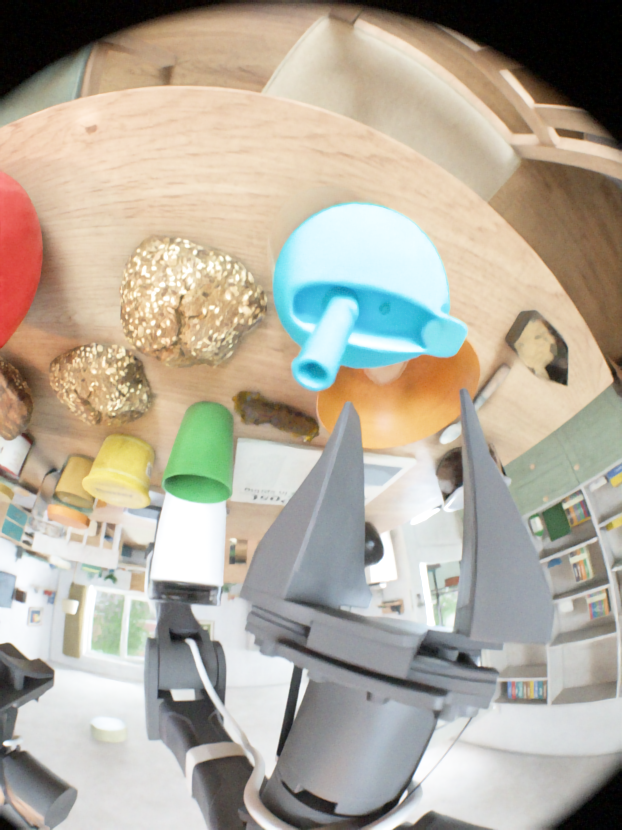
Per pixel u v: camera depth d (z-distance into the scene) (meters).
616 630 0.534
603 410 0.875
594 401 0.936
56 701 1.704
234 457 0.374
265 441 0.338
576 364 0.198
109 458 0.288
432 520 2.092
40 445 0.327
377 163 0.092
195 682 0.216
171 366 0.210
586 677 0.637
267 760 1.577
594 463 0.935
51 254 0.116
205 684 0.201
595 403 0.930
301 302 0.078
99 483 0.278
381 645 0.053
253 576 0.083
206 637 0.269
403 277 0.058
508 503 0.052
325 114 0.067
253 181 0.105
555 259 0.526
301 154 0.091
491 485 0.057
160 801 0.739
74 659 3.168
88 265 0.134
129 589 4.204
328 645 0.060
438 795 0.691
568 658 0.854
